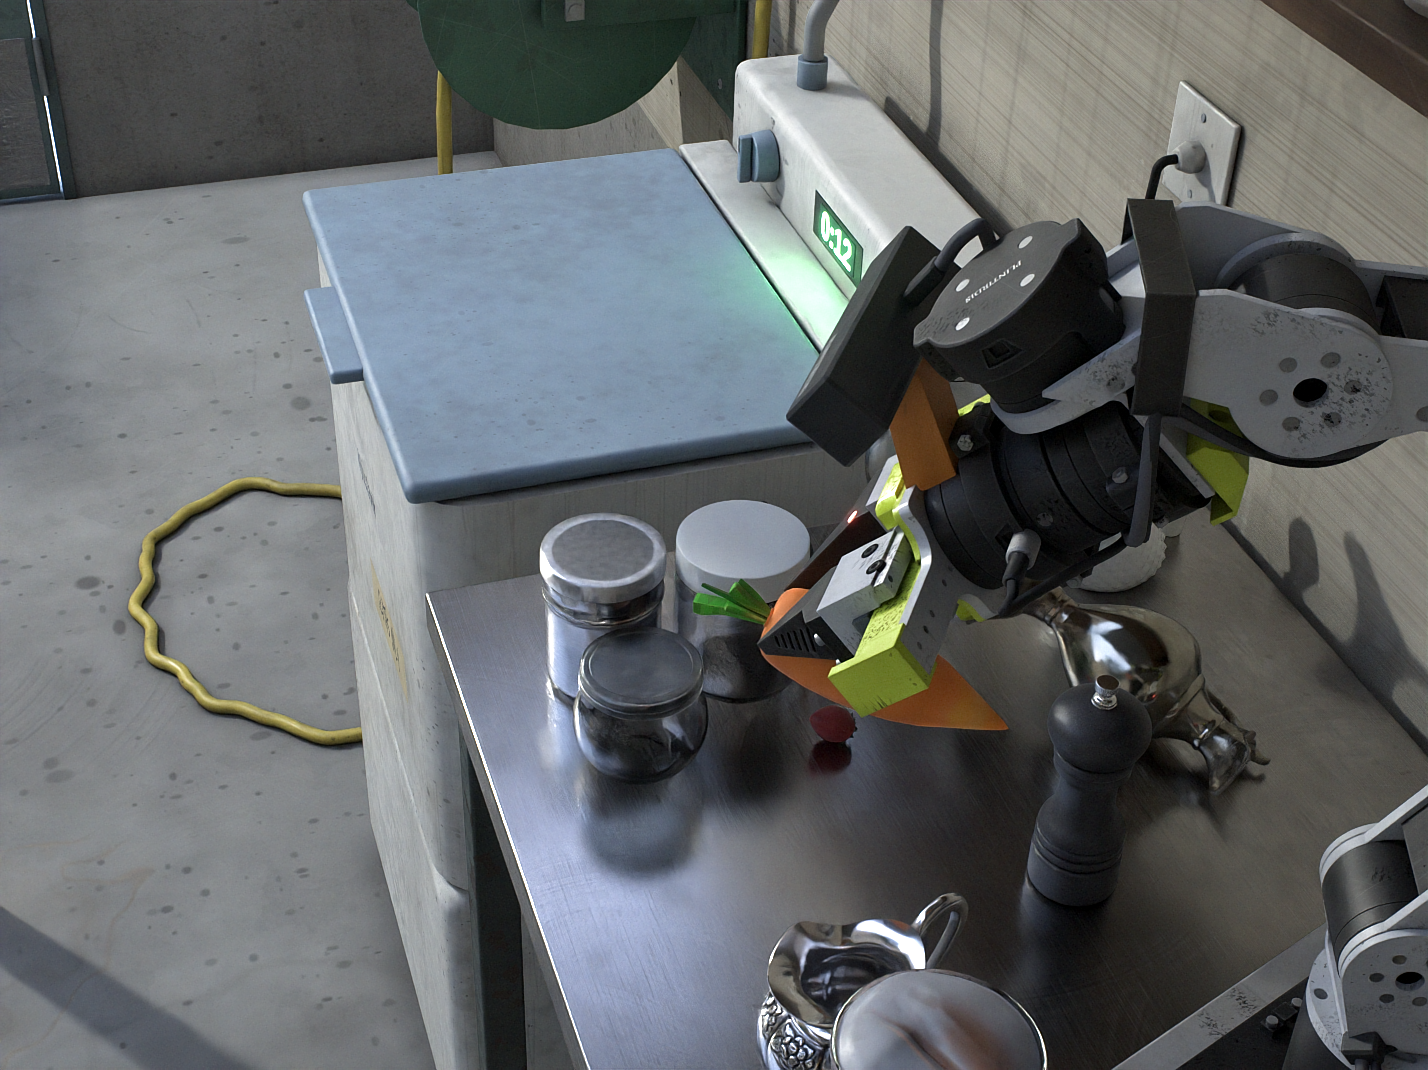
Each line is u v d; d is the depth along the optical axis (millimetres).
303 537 2759
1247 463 733
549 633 1205
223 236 3451
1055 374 711
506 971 1466
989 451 761
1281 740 1206
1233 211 733
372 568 1779
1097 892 1085
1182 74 1381
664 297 1660
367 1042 2062
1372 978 861
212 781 2366
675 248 1729
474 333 1606
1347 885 882
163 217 3502
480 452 1469
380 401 1524
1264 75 1286
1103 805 1059
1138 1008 1036
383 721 1917
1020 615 1297
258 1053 2047
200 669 2529
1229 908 1094
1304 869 1119
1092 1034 1022
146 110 3501
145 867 2252
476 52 2201
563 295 1659
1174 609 1306
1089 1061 1008
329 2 3491
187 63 3476
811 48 1787
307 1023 2080
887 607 765
